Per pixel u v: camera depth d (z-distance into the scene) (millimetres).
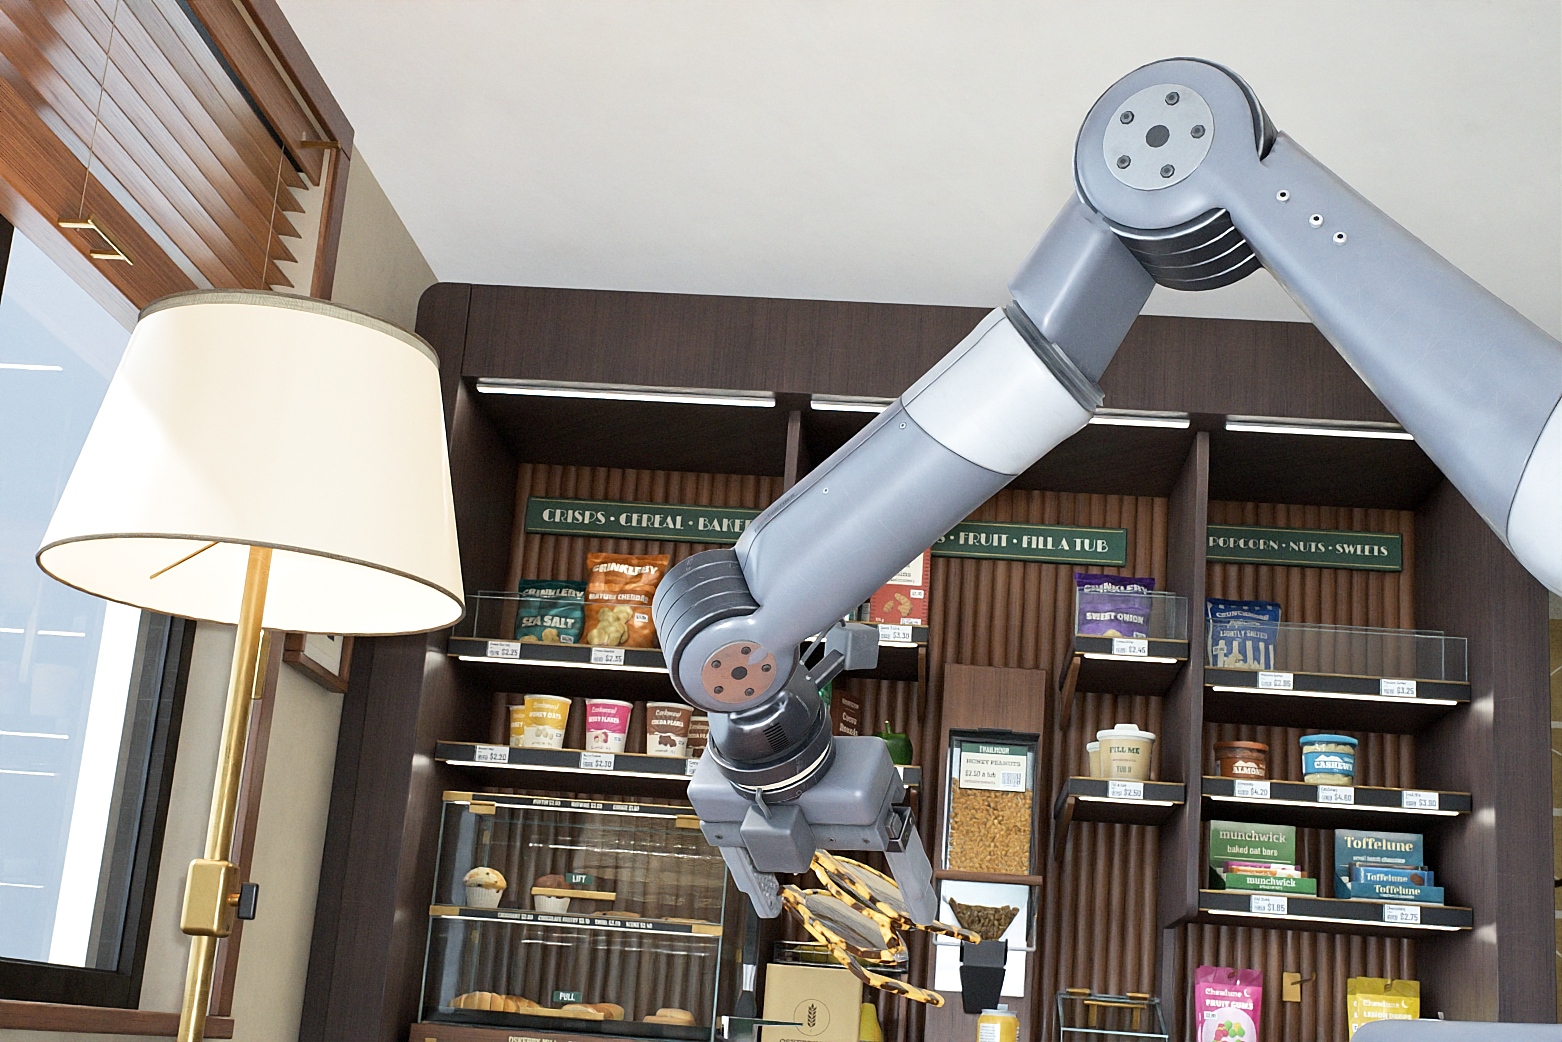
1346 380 3374
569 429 3738
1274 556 3818
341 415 1857
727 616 1050
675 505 3923
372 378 1896
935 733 3789
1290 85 2851
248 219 2955
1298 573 3819
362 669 3387
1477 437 885
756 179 3291
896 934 1197
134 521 1783
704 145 3183
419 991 3436
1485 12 2623
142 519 1781
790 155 3195
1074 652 3443
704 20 2798
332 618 2149
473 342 3497
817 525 1040
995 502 3896
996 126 3043
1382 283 925
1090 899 3692
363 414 1873
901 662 3642
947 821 3454
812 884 3732
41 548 1856
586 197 3413
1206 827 3710
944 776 3695
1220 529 3838
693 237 3545
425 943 3459
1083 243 1003
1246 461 3615
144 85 2553
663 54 2903
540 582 3872
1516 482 867
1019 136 3070
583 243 3610
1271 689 3370
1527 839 3159
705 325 3476
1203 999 3473
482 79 3021
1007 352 1011
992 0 2688
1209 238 993
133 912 2831
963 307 3453
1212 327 3414
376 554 1827
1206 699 3539
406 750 3316
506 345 3492
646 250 3619
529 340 3491
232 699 1923
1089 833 3721
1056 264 1007
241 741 1917
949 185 3258
